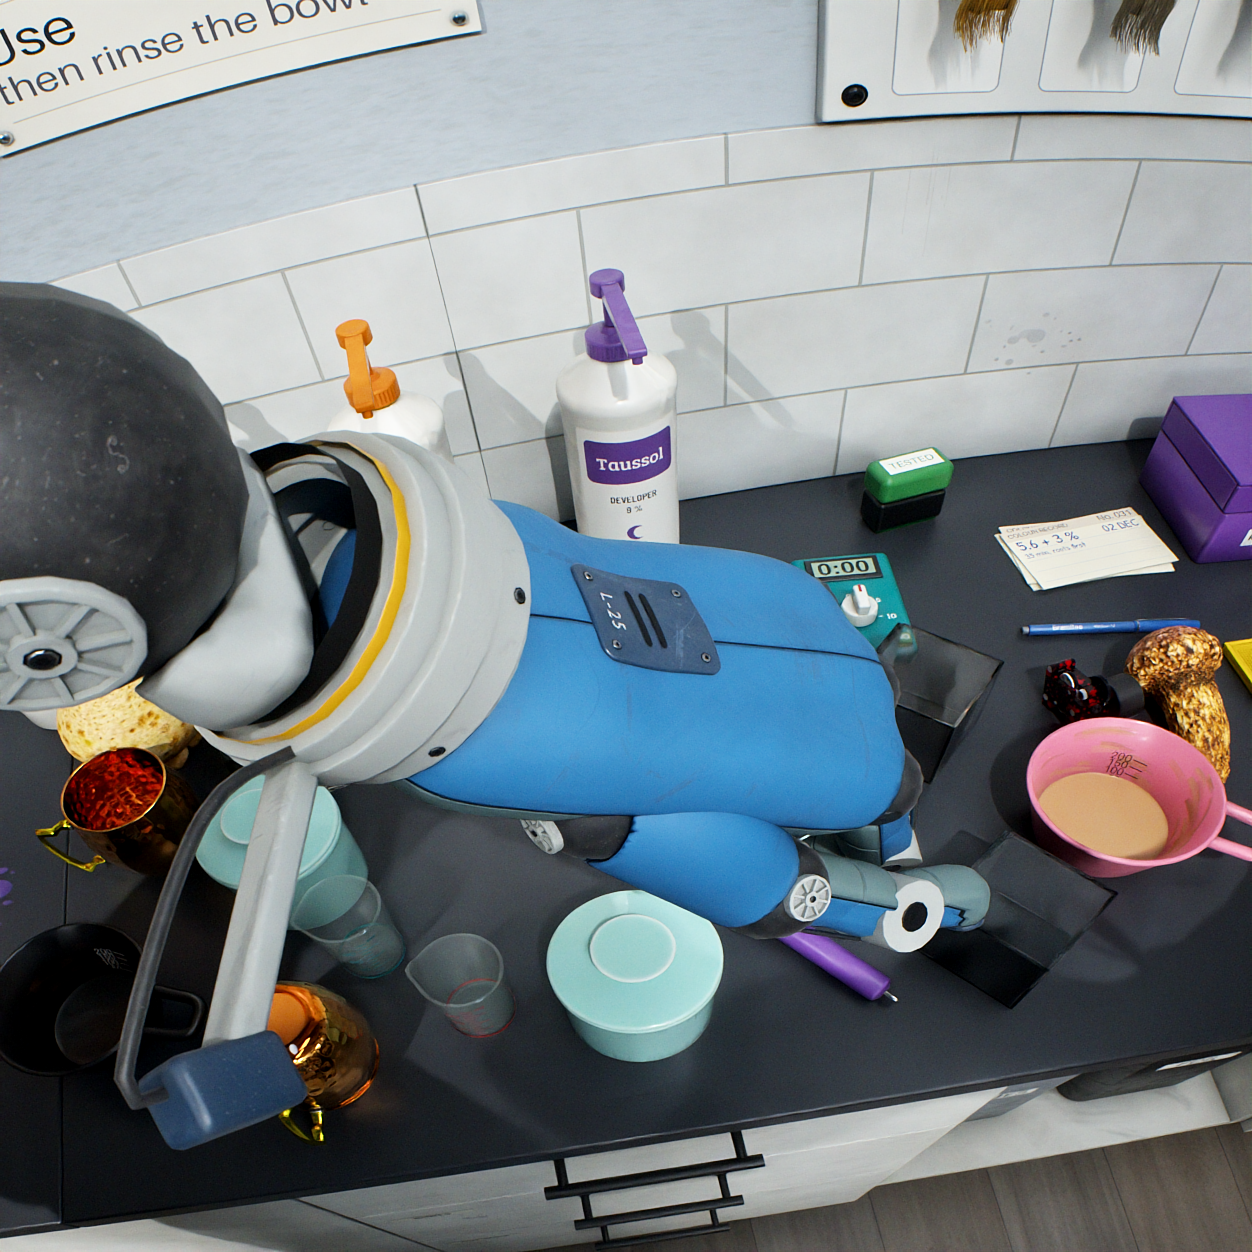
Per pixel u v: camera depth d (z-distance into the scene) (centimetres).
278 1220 88.1
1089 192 57.9
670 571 27.0
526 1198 93.8
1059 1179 145.2
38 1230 70.2
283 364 67.7
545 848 28.5
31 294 13.7
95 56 43.8
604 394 62.1
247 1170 68.2
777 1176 102.6
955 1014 64.9
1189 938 64.3
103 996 74.7
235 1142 69.1
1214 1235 138.5
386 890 74.9
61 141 49.1
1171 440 73.4
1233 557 74.8
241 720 19.9
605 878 72.5
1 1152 71.5
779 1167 96.6
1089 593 76.1
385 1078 69.2
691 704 25.5
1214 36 44.0
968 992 65.3
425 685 20.1
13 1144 71.6
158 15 42.0
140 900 78.0
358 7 43.7
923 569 79.2
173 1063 18.1
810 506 83.6
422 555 18.9
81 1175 69.9
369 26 45.0
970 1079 63.2
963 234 61.7
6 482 13.1
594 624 24.2
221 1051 18.7
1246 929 63.9
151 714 75.1
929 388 75.7
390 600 19.0
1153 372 74.3
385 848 76.3
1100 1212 142.5
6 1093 73.3
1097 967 64.6
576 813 26.0
